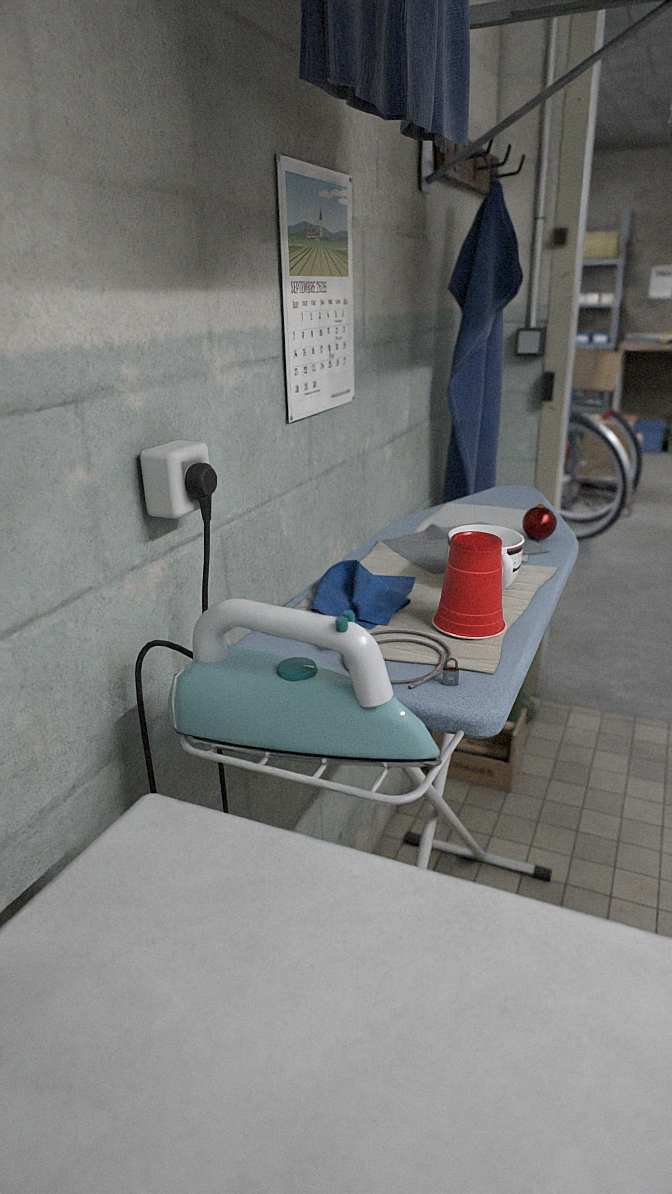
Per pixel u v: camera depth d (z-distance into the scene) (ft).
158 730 3.086
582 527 14.228
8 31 2.017
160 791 3.156
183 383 2.939
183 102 2.696
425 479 6.071
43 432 2.322
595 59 4.431
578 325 21.684
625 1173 1.337
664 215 19.906
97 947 1.823
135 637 2.865
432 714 2.642
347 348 4.248
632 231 20.328
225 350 3.175
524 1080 1.497
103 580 2.666
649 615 10.396
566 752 7.386
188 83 2.707
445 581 3.160
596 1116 1.430
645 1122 1.418
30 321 2.209
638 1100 1.456
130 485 2.730
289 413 3.719
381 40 2.480
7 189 2.080
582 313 21.529
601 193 20.300
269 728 2.455
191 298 2.915
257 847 2.140
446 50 3.178
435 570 3.896
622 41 4.354
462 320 5.507
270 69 3.183
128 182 2.504
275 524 3.771
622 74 12.702
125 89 2.425
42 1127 1.430
